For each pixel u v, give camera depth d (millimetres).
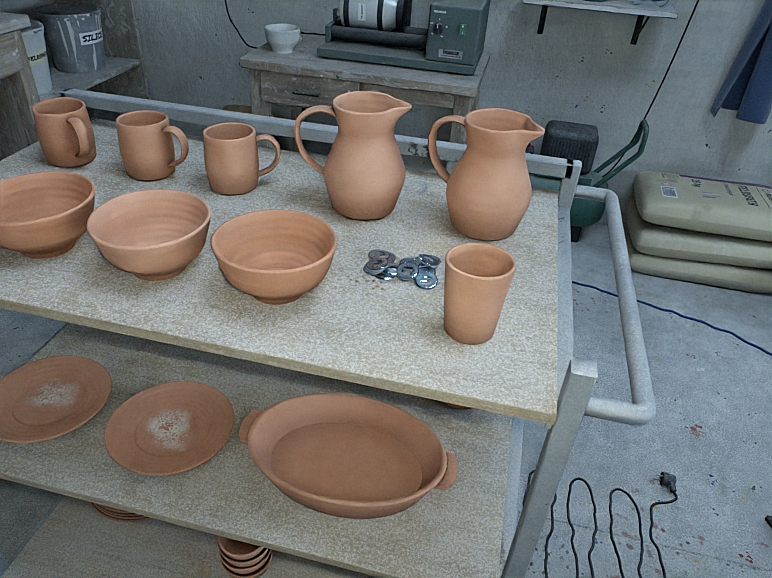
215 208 922
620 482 1694
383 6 2302
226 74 2957
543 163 994
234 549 1182
